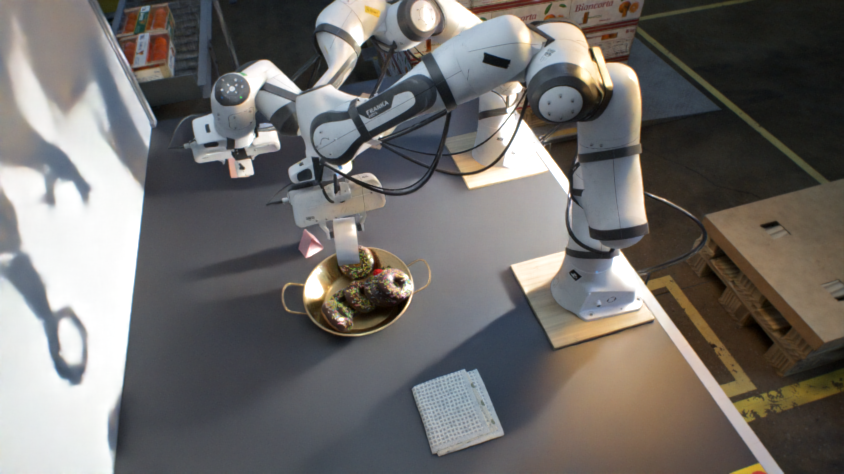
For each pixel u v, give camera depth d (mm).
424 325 1303
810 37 3621
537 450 1084
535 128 2962
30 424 869
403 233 1518
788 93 3178
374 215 1573
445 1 1315
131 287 1413
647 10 3999
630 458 1065
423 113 901
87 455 1012
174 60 2318
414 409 1156
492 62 841
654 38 3702
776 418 1842
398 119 894
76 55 1422
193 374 1238
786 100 3130
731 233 2050
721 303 2166
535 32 861
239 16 4240
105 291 1256
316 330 1307
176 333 1319
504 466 1065
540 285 1358
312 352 1265
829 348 1824
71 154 1253
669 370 1192
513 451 1085
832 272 1902
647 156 2835
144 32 2329
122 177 1541
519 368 1212
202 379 1228
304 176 1066
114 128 1572
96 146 1409
